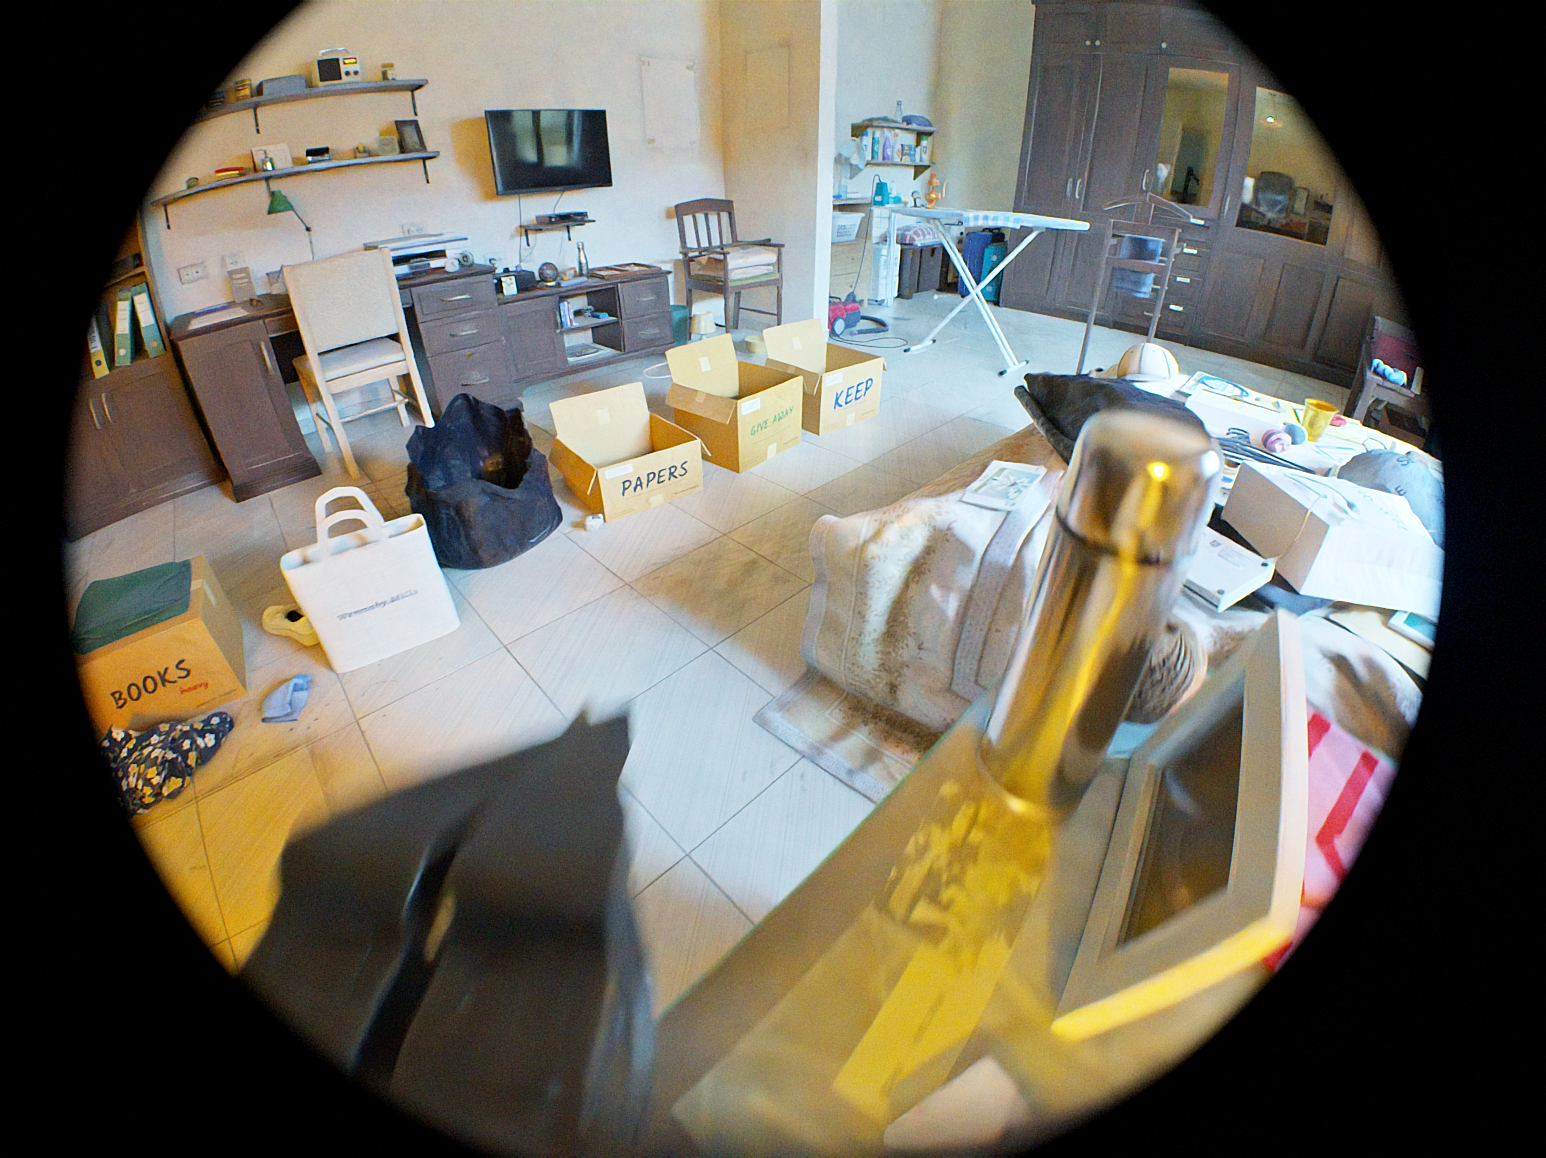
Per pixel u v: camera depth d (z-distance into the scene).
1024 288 5.026
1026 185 4.670
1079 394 1.335
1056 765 0.317
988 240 5.249
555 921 0.060
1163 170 3.908
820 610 1.382
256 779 1.216
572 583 1.854
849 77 4.632
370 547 1.438
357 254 2.193
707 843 1.131
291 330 2.314
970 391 3.328
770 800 1.211
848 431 2.857
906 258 5.388
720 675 1.513
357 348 2.575
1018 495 1.167
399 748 1.314
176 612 1.285
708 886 1.058
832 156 3.672
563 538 2.077
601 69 3.320
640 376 3.643
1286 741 0.219
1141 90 3.777
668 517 2.190
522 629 1.672
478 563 1.882
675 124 3.794
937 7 4.985
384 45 2.530
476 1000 0.054
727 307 3.889
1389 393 2.131
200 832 1.082
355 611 1.468
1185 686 0.372
